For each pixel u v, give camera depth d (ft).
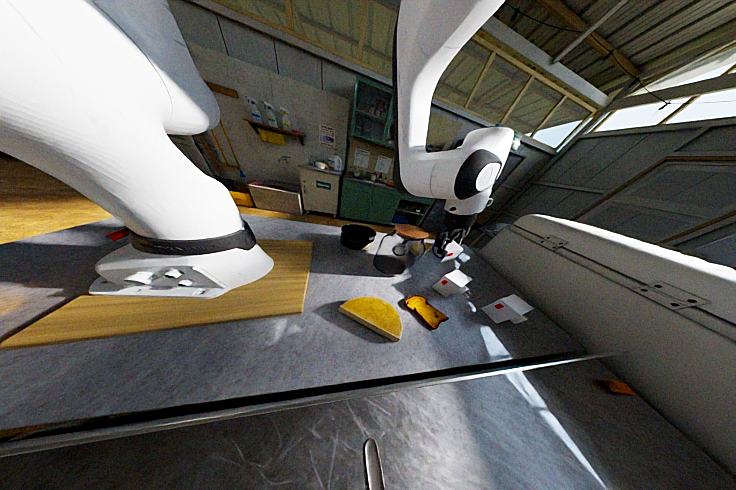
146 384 0.553
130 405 0.508
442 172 0.734
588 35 5.237
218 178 6.623
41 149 0.327
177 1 4.096
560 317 1.450
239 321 0.799
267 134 6.061
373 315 0.926
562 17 4.918
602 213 6.508
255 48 4.781
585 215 6.920
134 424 0.455
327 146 6.829
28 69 0.245
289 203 7.168
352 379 0.703
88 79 0.294
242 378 0.622
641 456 0.709
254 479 0.450
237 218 0.764
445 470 0.544
